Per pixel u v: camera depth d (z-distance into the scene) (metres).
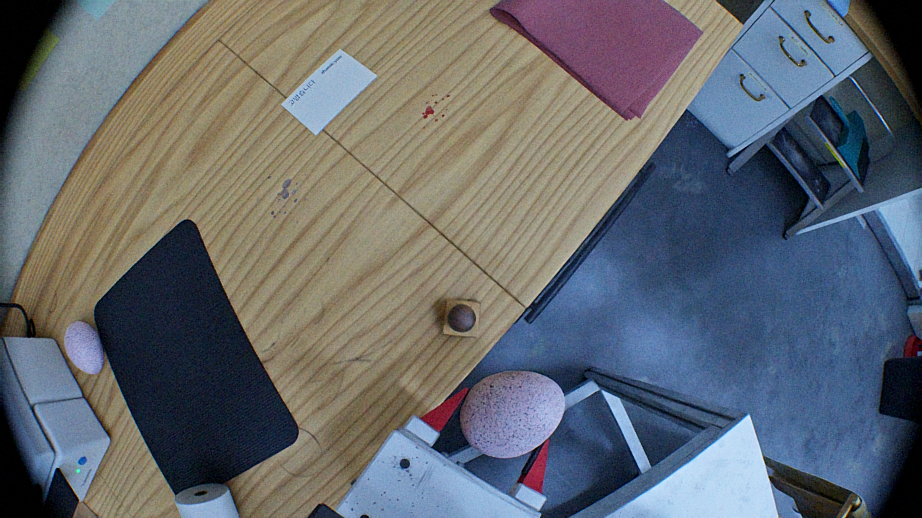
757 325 1.305
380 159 0.454
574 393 1.145
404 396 0.423
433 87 0.465
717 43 0.482
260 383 0.419
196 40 0.444
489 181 0.451
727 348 1.296
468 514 0.228
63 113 0.332
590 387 1.147
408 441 0.242
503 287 0.438
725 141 1.369
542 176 0.452
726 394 1.275
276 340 0.429
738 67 1.018
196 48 0.455
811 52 0.745
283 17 0.481
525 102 0.463
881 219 1.266
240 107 0.463
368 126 0.459
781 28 0.773
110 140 0.422
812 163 1.159
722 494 0.469
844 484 1.206
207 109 0.464
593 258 1.332
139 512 0.394
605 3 0.481
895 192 0.784
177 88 0.469
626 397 0.927
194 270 0.434
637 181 0.565
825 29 0.650
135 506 0.395
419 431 0.263
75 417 0.361
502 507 0.234
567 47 0.467
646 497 0.471
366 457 0.414
